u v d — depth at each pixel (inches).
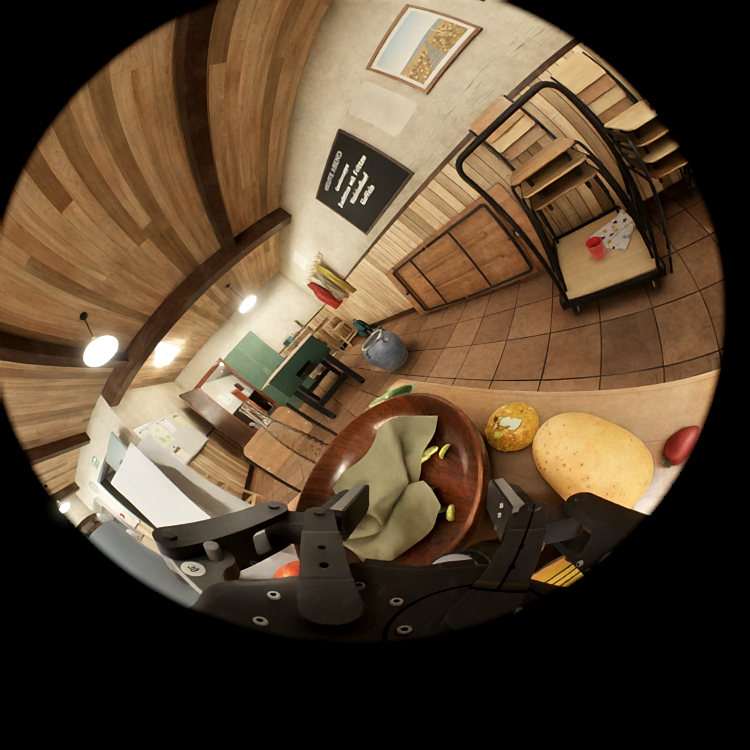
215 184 48.66
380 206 69.80
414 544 2.94
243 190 69.59
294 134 57.24
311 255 132.72
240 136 42.97
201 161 36.18
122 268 39.35
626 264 14.24
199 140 29.25
